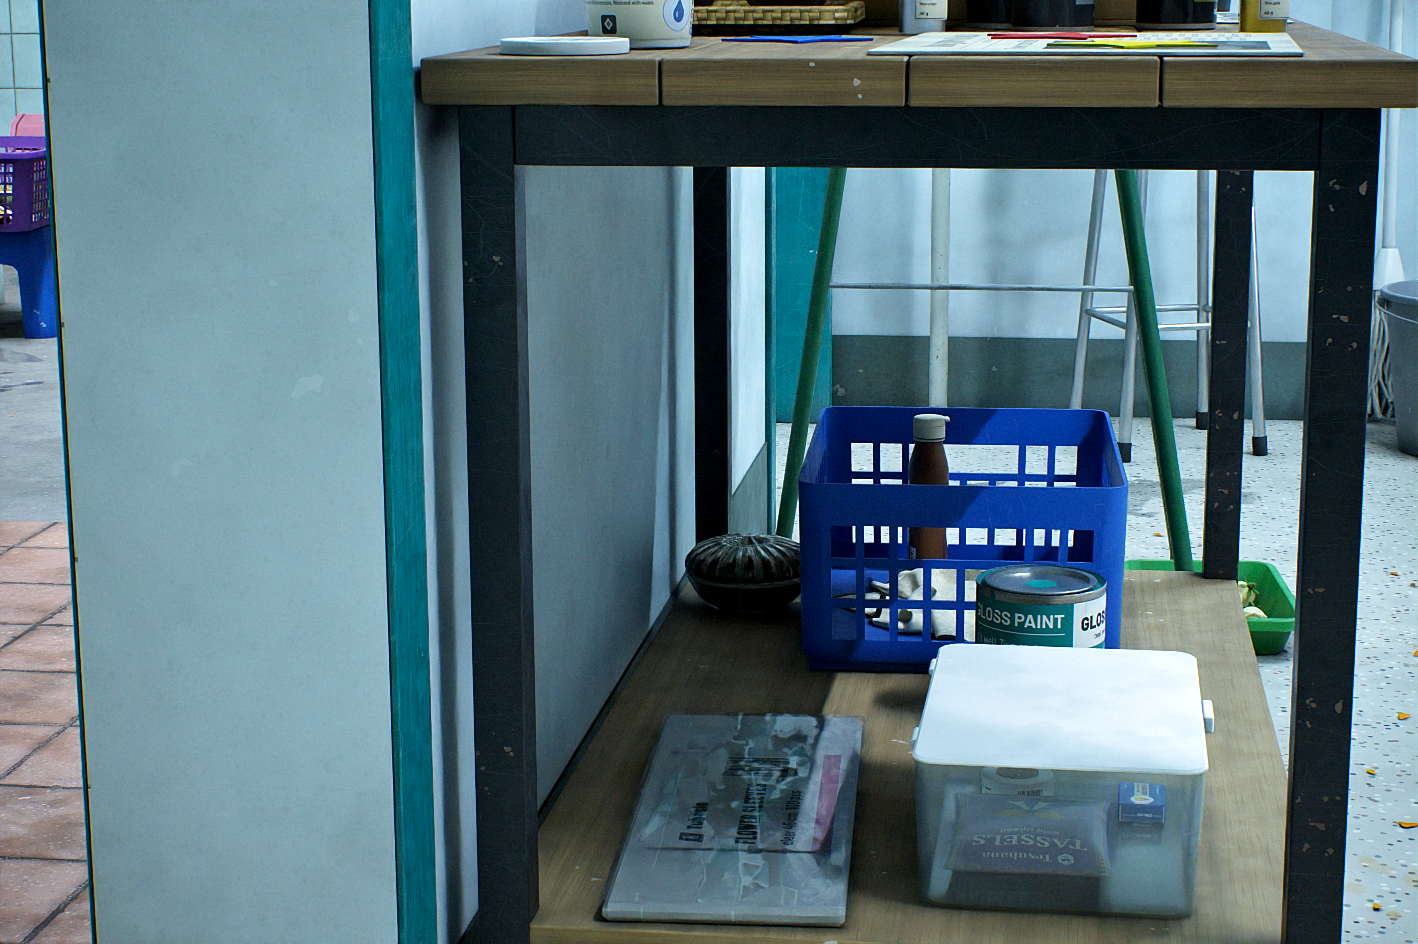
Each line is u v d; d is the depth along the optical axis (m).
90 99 1.540
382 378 1.551
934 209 4.404
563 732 2.161
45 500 3.894
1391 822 2.439
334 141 1.525
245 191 1.538
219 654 1.602
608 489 2.350
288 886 1.628
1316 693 1.633
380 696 1.593
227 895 1.635
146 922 1.647
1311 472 1.605
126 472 1.586
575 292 2.168
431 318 1.674
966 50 1.598
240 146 1.533
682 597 2.618
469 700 1.809
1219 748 2.118
